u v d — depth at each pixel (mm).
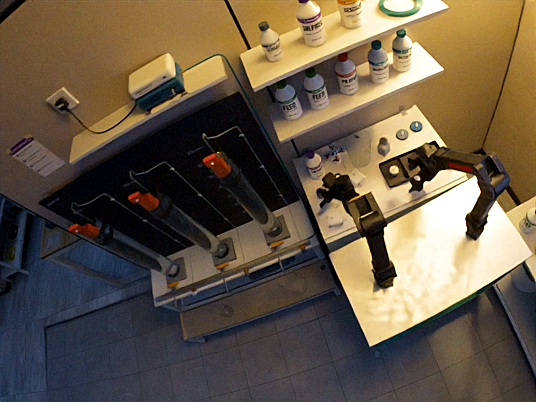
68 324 2689
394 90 1148
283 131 1224
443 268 1134
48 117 1040
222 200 1695
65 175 1288
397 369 1744
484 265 1080
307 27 918
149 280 2629
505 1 1132
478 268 1084
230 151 1413
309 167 1458
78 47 884
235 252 1886
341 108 1187
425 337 1777
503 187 837
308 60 959
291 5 986
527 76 1370
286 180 1709
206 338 2233
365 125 1592
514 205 1934
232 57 1092
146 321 2452
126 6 838
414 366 1718
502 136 1832
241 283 2095
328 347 1948
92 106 1072
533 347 1383
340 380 1823
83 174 1319
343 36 964
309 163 1445
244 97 1253
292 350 2010
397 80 1165
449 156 1003
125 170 1318
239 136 1355
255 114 1341
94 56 928
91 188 1339
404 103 1533
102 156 1274
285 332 2084
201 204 1672
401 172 1411
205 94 1188
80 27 837
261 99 1285
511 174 1883
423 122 1494
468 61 1395
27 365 2615
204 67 1051
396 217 1381
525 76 1386
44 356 2602
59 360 2528
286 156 1622
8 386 2563
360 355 1859
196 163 1413
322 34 947
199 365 2148
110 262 2865
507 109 1666
